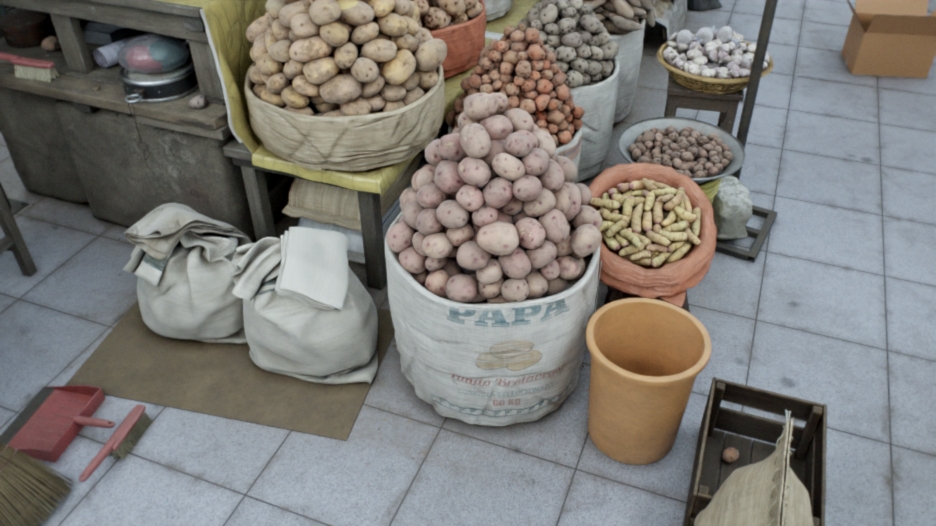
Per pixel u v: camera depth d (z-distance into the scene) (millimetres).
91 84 2734
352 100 2317
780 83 4018
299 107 2365
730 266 2856
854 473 2145
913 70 4027
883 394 2366
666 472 2155
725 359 2489
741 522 1478
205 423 2312
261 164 2562
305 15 2255
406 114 2386
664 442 2130
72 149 2914
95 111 2763
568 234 1961
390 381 2434
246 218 2879
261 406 2355
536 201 1943
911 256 2888
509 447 2229
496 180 1909
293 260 2210
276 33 2346
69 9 2616
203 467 2188
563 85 2653
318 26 2262
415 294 2042
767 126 3667
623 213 2374
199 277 2449
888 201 3170
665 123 2849
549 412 2279
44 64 2727
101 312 2703
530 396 2181
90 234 3063
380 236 2662
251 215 2799
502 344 2025
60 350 2560
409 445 2239
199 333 2507
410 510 2071
